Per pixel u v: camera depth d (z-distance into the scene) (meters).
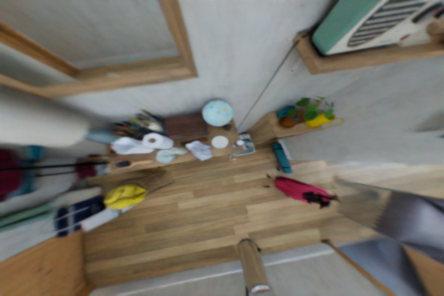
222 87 0.422
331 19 0.200
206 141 0.565
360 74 0.502
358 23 0.176
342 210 1.222
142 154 0.553
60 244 1.010
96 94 0.347
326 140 0.783
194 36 0.232
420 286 1.085
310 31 0.245
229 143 0.563
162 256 1.143
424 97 0.392
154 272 1.116
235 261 1.127
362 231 1.181
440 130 0.382
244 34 0.245
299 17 0.230
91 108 0.412
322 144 0.821
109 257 1.143
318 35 0.226
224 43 0.257
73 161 1.229
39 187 0.957
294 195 0.935
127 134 0.470
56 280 0.934
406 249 1.131
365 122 0.560
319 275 0.898
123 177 1.300
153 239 1.173
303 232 1.181
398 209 0.891
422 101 0.398
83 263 1.122
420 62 0.380
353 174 1.297
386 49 0.248
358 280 0.827
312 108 0.496
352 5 0.172
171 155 0.547
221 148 0.558
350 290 0.782
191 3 0.183
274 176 1.296
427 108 0.393
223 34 0.238
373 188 1.265
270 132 0.820
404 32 0.211
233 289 0.904
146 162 0.533
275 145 1.275
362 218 1.205
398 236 0.812
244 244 1.098
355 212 1.217
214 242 1.166
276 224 1.197
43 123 0.281
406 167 1.310
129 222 1.206
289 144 1.190
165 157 0.545
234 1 0.189
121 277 1.109
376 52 0.247
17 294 0.776
